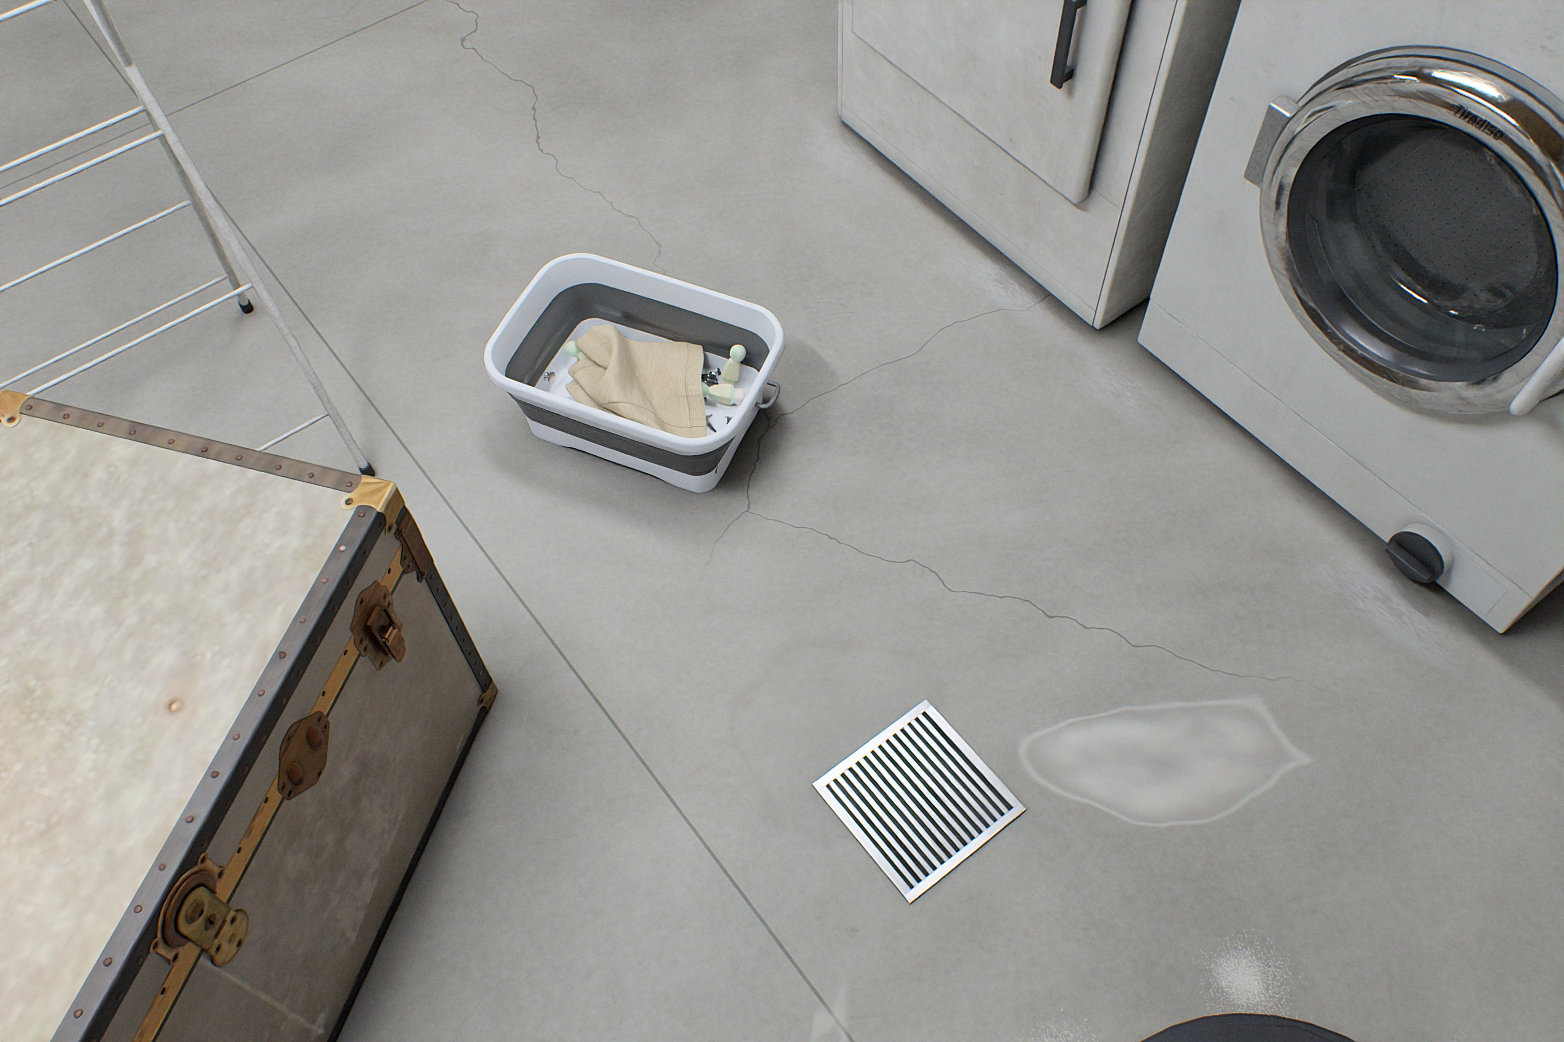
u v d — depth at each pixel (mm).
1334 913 1613
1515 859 1645
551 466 2020
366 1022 1574
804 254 2254
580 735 1770
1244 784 1707
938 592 1877
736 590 1888
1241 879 1639
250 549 1342
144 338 1739
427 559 1496
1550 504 1607
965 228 2277
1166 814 1687
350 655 1374
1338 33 1493
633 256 2263
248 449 1411
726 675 1814
